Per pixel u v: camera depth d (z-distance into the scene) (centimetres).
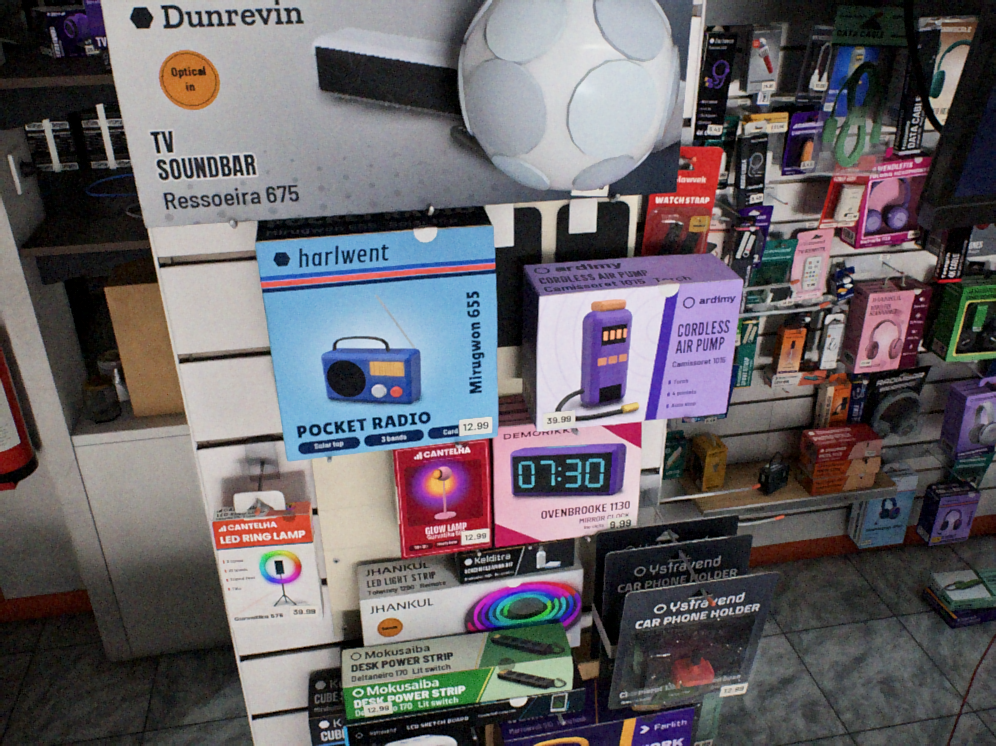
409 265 71.3
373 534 99.1
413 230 70.0
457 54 64.3
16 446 209.4
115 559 220.0
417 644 97.8
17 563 240.2
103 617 227.0
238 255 83.2
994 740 209.2
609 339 78.1
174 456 209.7
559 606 100.6
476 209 74.5
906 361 226.8
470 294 73.5
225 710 219.8
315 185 66.9
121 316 197.6
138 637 232.5
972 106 61.2
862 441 225.4
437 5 62.5
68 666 233.2
